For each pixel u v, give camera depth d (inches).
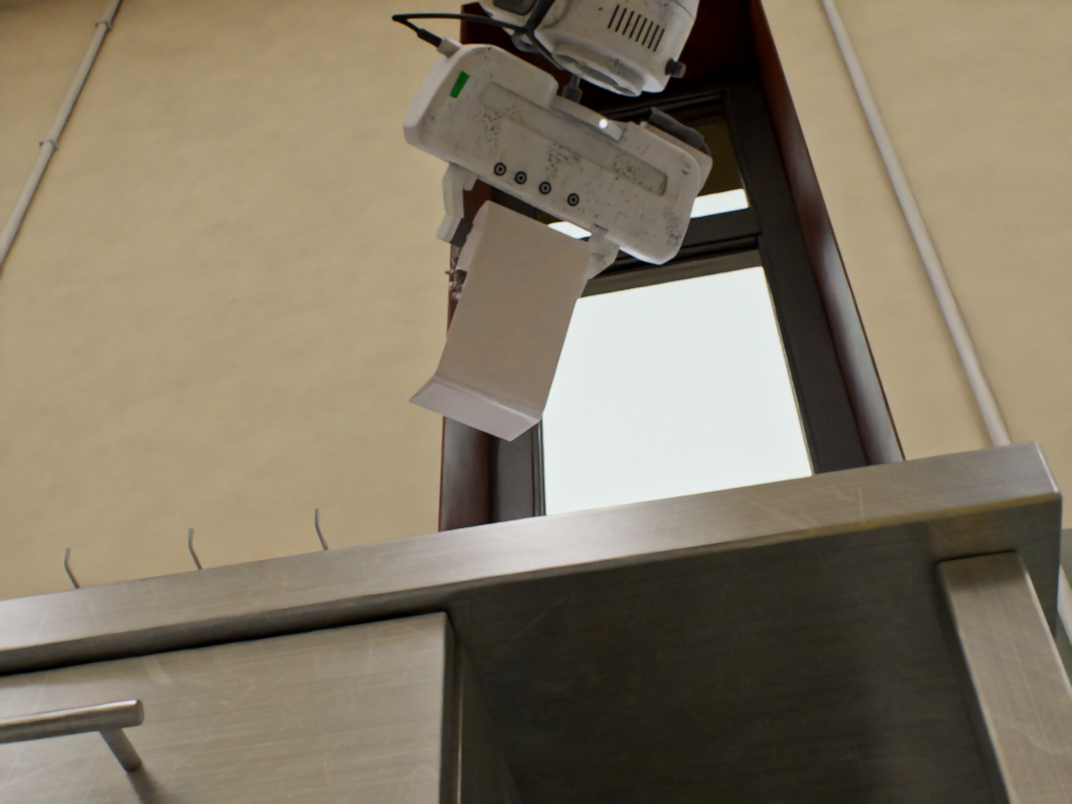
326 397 70.94
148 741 26.54
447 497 64.96
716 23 102.02
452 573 27.42
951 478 26.51
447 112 34.59
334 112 93.15
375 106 92.56
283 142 91.58
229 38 105.28
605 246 37.15
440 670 26.32
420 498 64.03
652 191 37.08
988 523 26.10
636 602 27.47
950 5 86.51
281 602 27.82
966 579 26.19
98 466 70.72
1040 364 61.98
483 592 27.27
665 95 103.85
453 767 25.99
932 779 31.30
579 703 29.51
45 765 26.64
